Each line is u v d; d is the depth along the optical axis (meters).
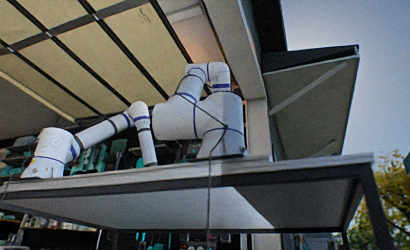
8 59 2.568
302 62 2.763
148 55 2.420
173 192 1.033
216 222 1.685
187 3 2.189
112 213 1.563
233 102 0.971
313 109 3.425
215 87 1.521
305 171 0.715
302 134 4.071
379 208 0.602
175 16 2.271
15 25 2.162
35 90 3.066
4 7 2.009
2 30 2.218
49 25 2.152
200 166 0.857
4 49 2.418
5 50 2.430
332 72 2.596
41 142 1.300
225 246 2.363
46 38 2.273
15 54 2.475
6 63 2.633
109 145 3.828
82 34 2.231
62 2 1.949
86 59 2.511
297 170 0.724
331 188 0.875
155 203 1.239
